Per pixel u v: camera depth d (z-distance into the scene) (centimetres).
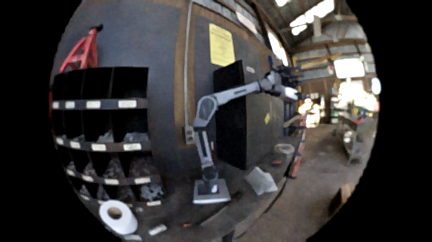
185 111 60.6
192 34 67.9
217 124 73.7
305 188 71.0
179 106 60.3
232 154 61.5
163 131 52.8
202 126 35.9
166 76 55.8
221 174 52.3
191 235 11.5
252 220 39.5
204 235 12.1
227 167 59.9
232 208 25.5
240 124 57.0
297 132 204.3
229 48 91.5
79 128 15.2
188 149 61.1
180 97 61.1
